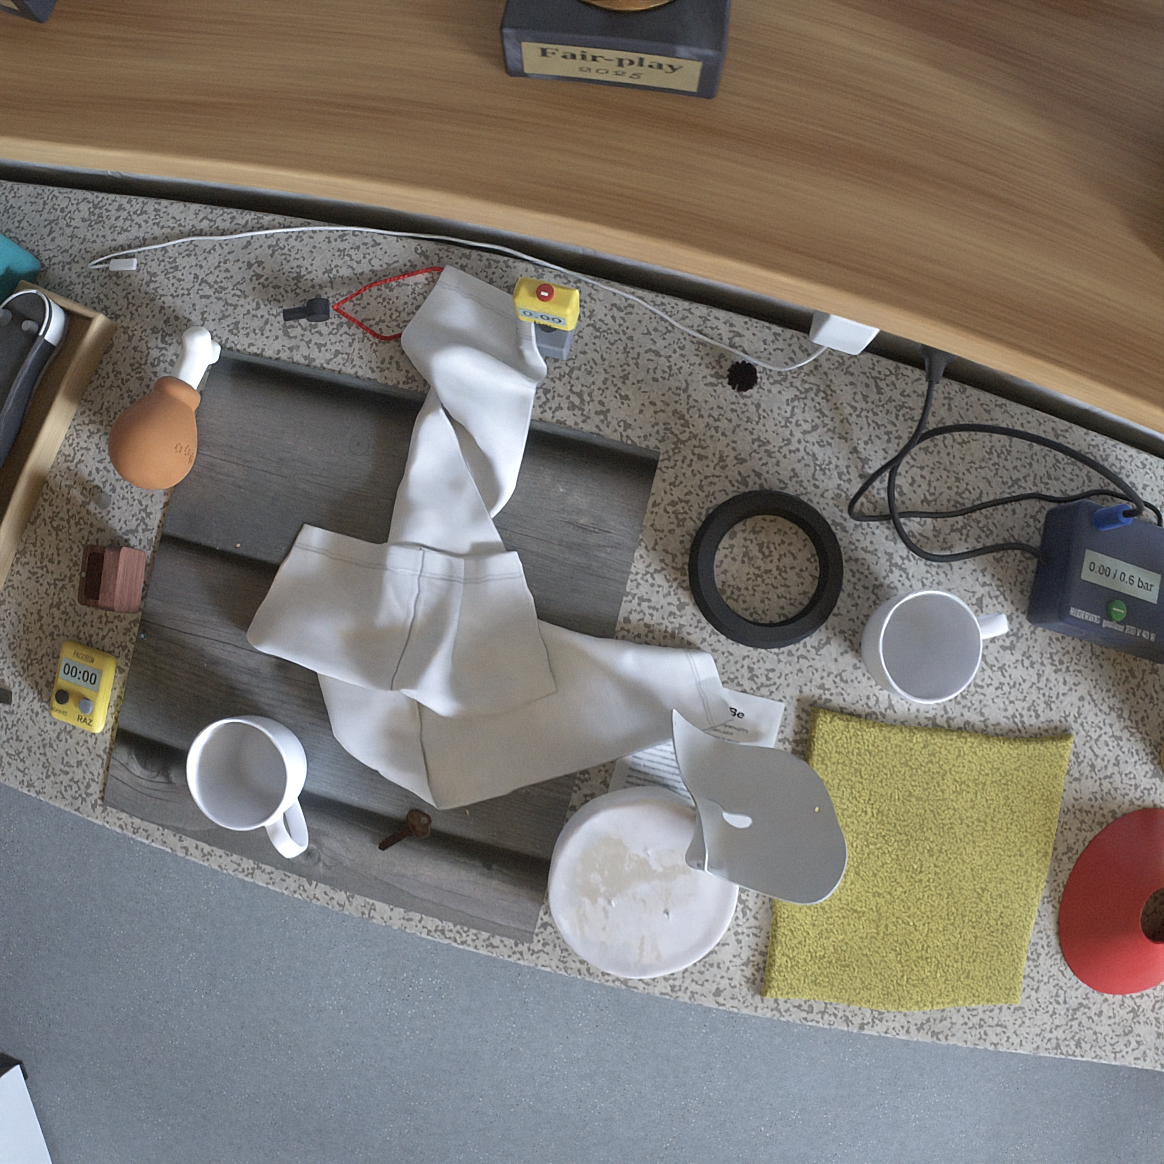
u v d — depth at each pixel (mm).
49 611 847
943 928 827
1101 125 338
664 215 334
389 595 824
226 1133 1689
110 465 855
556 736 837
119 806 835
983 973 823
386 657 821
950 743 835
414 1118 1694
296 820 796
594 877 766
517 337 834
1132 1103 1688
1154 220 335
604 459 852
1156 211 336
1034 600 830
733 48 339
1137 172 337
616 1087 1698
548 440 853
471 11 340
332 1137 1690
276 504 850
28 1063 1695
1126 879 800
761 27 339
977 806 833
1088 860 826
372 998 1708
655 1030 1705
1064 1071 1694
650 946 762
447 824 835
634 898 765
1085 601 767
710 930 763
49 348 818
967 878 830
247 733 823
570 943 761
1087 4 341
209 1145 1687
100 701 824
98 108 338
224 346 860
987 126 337
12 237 869
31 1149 1621
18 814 1725
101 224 869
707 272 347
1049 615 791
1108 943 800
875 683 843
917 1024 825
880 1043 1701
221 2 341
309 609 830
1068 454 687
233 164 337
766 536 850
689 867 766
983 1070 1696
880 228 334
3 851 1720
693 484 853
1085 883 820
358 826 835
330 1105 1694
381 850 834
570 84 338
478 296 859
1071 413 902
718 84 326
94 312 822
